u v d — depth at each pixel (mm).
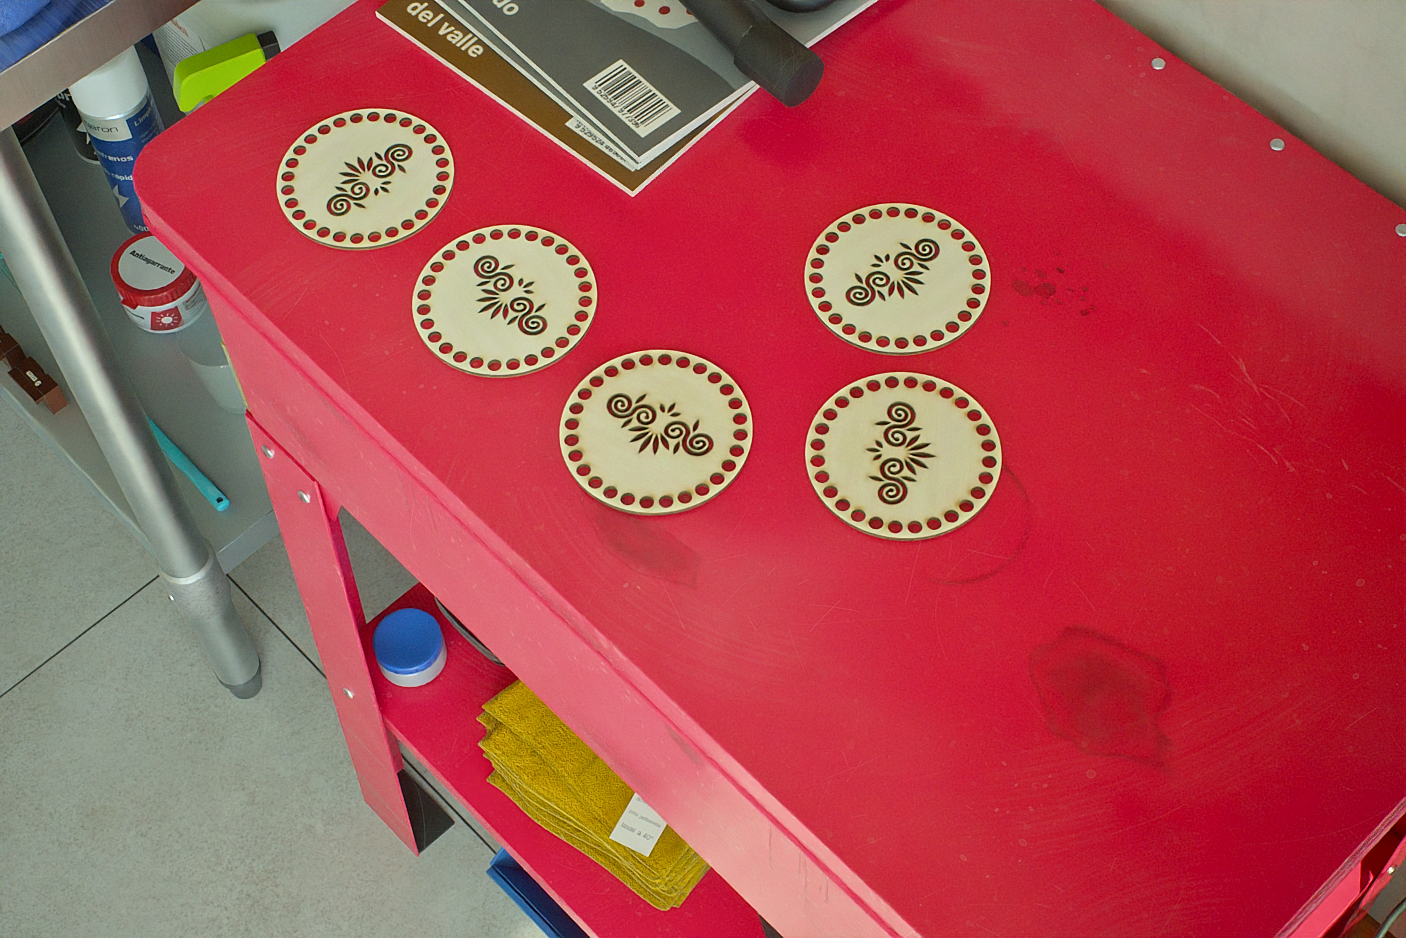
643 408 1113
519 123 1224
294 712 1984
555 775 1583
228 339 1322
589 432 1107
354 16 1272
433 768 1654
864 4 1243
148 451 1628
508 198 1195
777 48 1184
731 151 1208
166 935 1875
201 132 1229
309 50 1259
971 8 1258
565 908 1603
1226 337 1129
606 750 1250
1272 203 1175
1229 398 1109
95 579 2066
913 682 1030
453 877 1894
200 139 1226
